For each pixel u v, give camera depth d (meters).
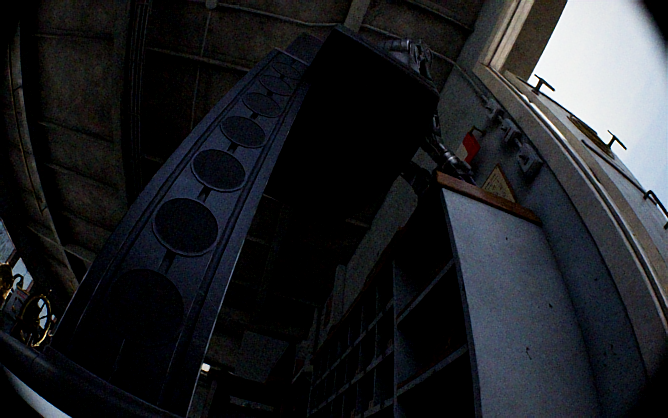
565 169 0.803
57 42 1.857
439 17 1.747
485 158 1.318
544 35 1.676
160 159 2.588
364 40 0.625
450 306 0.747
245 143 0.397
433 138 1.051
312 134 0.741
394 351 0.770
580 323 0.599
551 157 0.880
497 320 0.540
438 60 1.934
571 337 0.560
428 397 0.663
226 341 4.727
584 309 0.602
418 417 0.631
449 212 0.745
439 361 0.566
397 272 0.956
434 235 0.927
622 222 0.579
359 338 1.055
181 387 0.184
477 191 0.847
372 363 0.872
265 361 3.299
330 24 1.827
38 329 3.119
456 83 1.831
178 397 0.178
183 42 1.957
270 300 3.786
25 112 2.152
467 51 1.760
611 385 0.424
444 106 1.940
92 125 2.420
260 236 3.086
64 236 3.544
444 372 0.558
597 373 0.480
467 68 1.714
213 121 0.395
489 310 0.553
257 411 1.768
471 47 1.711
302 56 0.759
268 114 0.468
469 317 0.529
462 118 1.643
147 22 1.746
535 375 0.462
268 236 3.088
